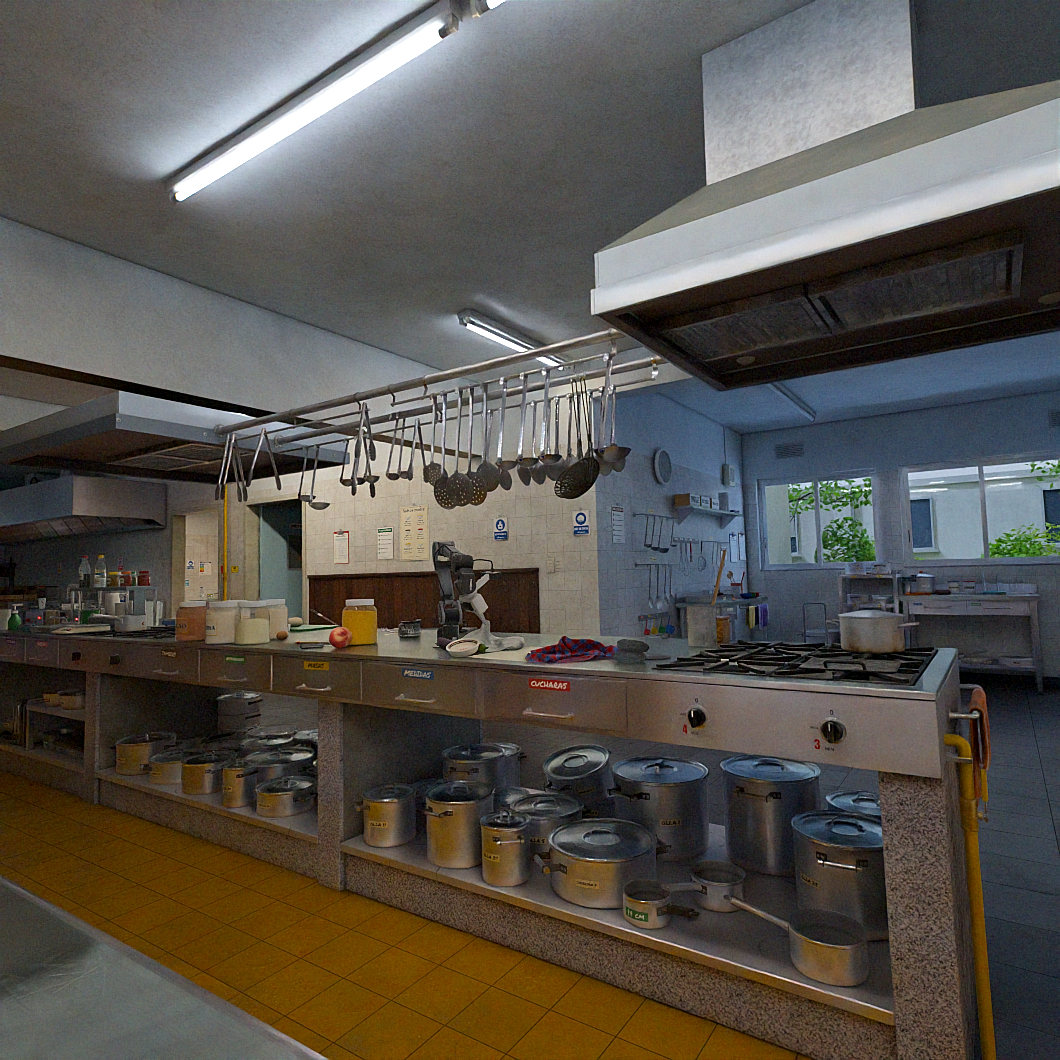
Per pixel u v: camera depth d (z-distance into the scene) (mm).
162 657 3308
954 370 5806
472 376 5585
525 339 4664
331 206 3001
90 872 2838
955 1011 1476
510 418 5639
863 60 1912
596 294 1936
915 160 1510
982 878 2576
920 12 2051
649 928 1911
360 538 6613
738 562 7903
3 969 617
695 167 2783
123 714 3847
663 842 2253
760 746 1697
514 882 2193
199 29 2040
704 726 1778
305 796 2948
